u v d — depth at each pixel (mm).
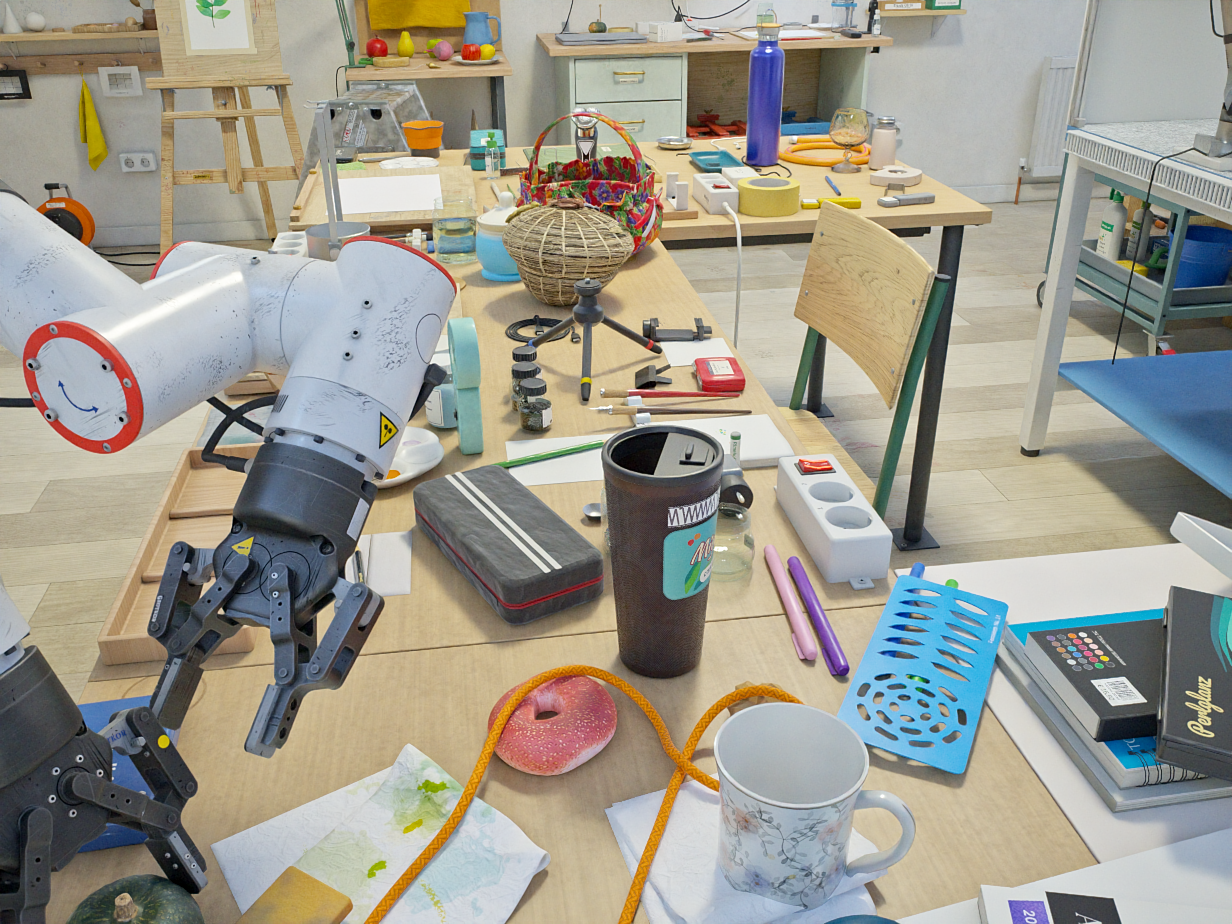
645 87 4130
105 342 588
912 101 4859
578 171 1867
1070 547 2369
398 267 676
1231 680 694
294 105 4493
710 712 739
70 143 4434
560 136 4561
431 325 689
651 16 4540
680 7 4541
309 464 630
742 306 3831
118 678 818
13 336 618
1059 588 908
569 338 1453
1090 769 705
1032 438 2733
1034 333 3554
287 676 602
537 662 827
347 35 3989
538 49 4533
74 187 4511
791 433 1182
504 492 983
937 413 2253
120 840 665
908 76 4807
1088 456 2758
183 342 629
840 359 3370
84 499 2621
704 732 755
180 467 1075
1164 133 2331
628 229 1554
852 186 2223
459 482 1002
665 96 4156
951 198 2121
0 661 521
